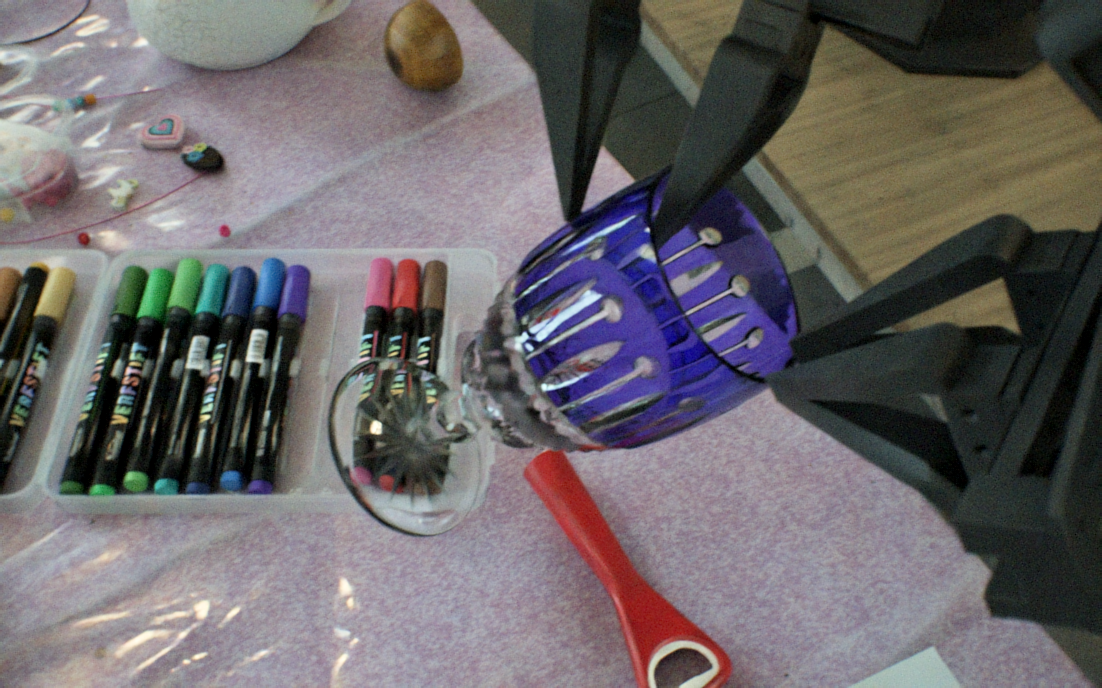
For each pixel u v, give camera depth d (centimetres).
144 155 68.4
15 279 60.6
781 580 50.9
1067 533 23.2
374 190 66.5
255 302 59.4
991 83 87.5
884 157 82.3
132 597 50.4
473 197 66.1
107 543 52.1
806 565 51.3
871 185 80.5
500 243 63.8
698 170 36.0
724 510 53.1
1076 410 24.2
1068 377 27.5
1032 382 27.4
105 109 71.0
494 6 203.7
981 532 24.6
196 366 56.7
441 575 51.1
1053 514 23.1
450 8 77.5
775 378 34.8
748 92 34.0
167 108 71.1
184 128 69.5
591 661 48.5
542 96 37.5
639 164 177.8
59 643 49.1
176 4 68.1
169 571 51.2
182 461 53.6
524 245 63.7
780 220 170.2
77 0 78.2
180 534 52.4
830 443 55.4
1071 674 48.2
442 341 58.3
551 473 51.9
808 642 49.1
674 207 37.0
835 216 78.5
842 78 87.9
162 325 59.3
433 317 58.6
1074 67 22.3
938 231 77.6
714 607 50.1
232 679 48.1
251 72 73.3
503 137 69.3
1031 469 25.9
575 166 38.3
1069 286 30.1
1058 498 23.1
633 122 184.0
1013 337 33.9
